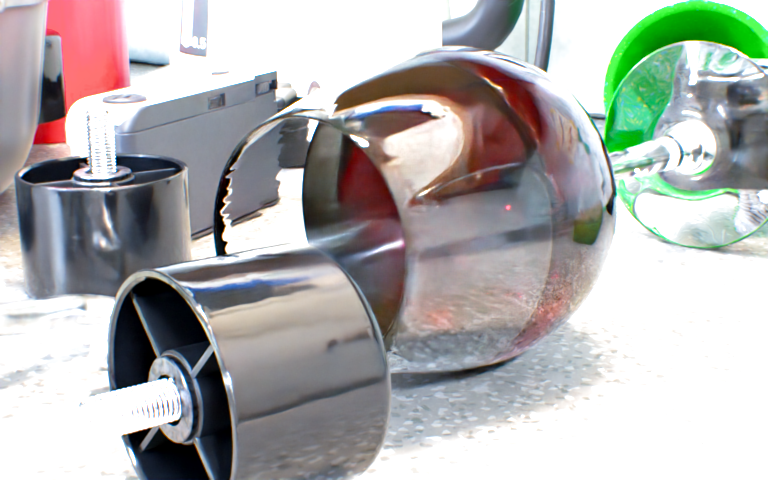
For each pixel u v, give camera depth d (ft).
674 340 1.446
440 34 1.965
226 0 2.303
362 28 2.291
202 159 1.837
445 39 2.292
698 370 1.361
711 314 1.526
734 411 1.260
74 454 1.184
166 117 1.759
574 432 1.218
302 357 0.991
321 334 1.006
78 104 1.751
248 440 0.963
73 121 1.735
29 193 1.544
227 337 0.966
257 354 0.972
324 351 1.002
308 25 2.272
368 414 1.026
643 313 1.532
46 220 1.537
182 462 1.111
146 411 1.008
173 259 1.588
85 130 1.725
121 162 1.700
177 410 1.024
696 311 1.537
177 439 1.033
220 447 1.028
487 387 1.324
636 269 1.696
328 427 1.005
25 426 1.244
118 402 0.997
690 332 1.470
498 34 2.247
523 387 1.323
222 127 1.869
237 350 0.965
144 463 1.098
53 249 1.543
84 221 1.525
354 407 1.016
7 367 1.390
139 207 1.539
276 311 0.998
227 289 0.997
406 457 1.172
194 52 2.361
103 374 1.369
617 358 1.396
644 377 1.345
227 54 2.315
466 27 2.262
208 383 1.015
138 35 3.437
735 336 1.456
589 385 1.326
